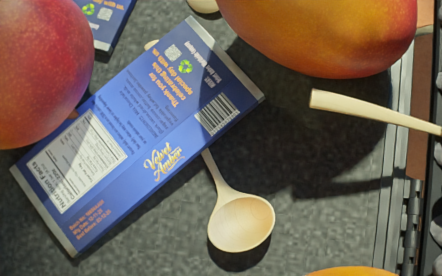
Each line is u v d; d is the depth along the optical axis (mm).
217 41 439
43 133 376
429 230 373
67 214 396
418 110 551
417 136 544
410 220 395
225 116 403
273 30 334
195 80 410
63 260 398
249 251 399
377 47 352
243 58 435
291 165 414
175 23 444
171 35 419
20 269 397
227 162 415
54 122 374
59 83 359
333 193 409
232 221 403
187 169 414
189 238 402
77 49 367
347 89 428
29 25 342
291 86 429
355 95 427
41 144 408
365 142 418
